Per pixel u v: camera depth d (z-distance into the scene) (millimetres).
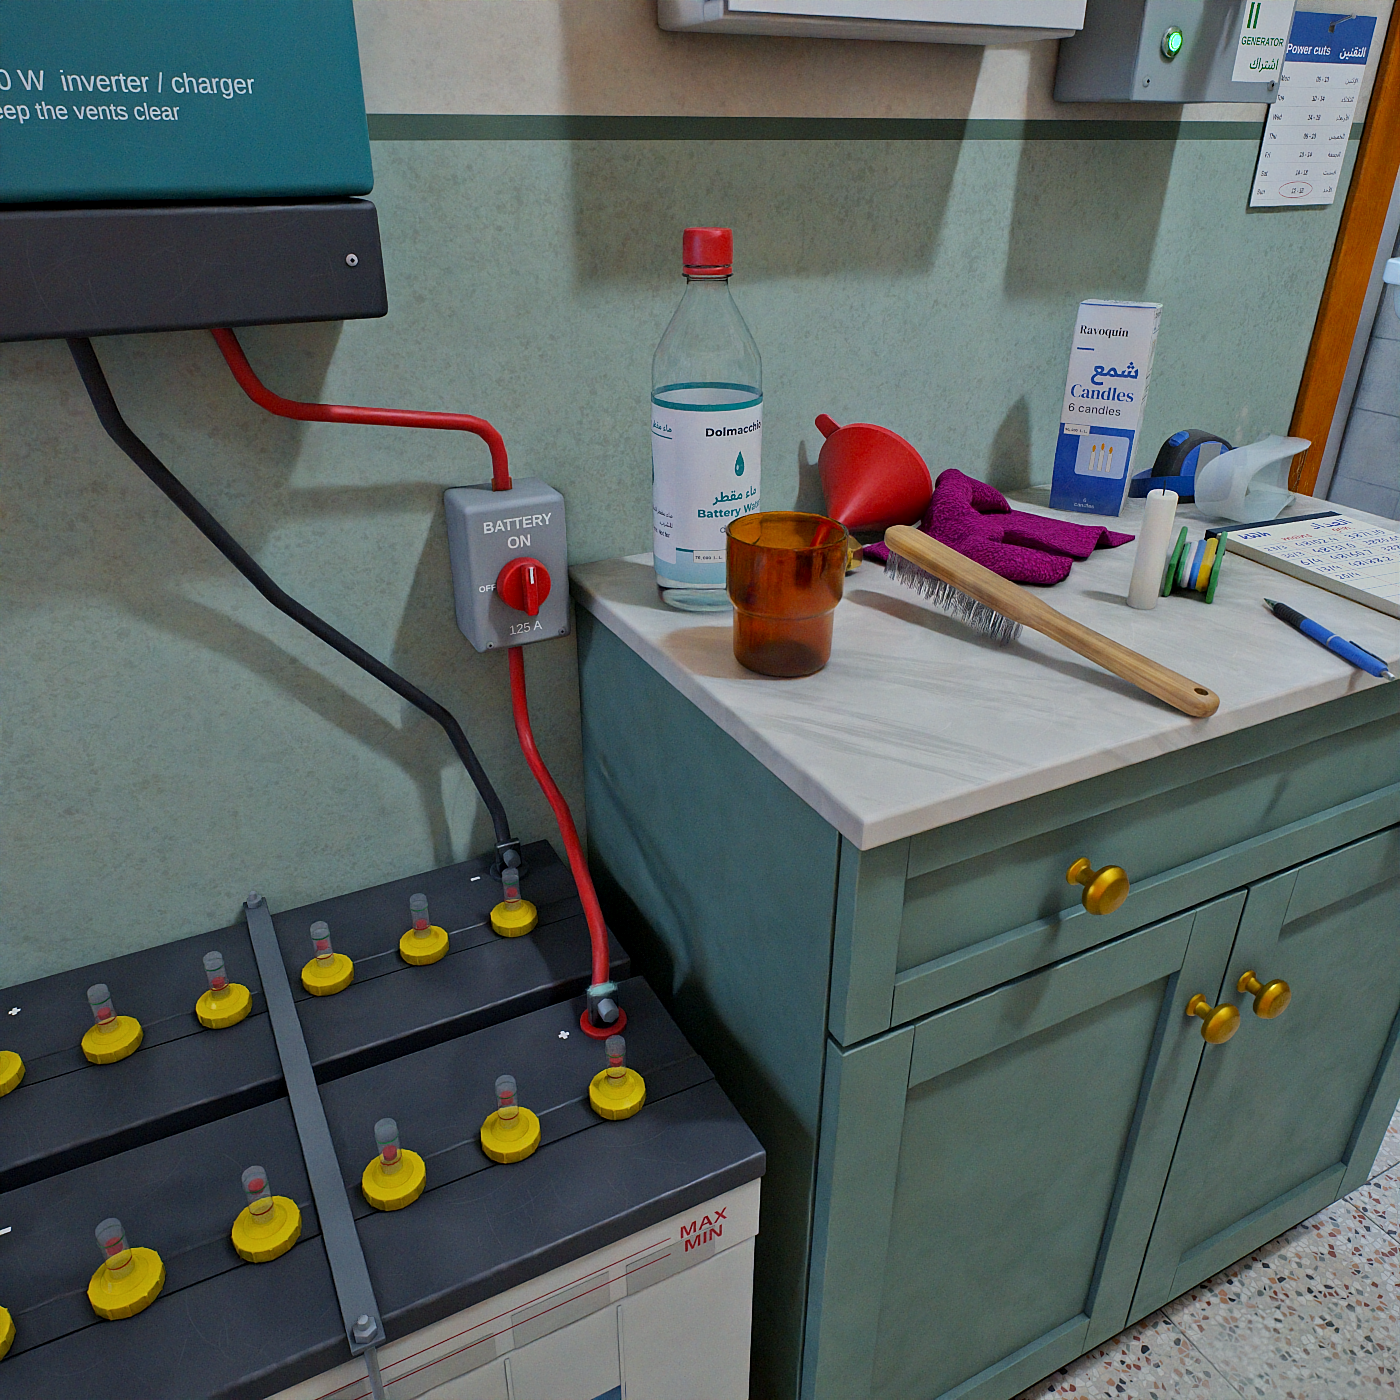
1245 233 1135
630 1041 775
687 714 766
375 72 720
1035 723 671
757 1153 689
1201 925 806
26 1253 628
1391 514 3183
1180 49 884
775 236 896
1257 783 777
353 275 668
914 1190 786
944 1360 920
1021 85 944
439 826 977
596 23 769
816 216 905
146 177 597
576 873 827
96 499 746
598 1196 661
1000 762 629
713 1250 710
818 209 904
